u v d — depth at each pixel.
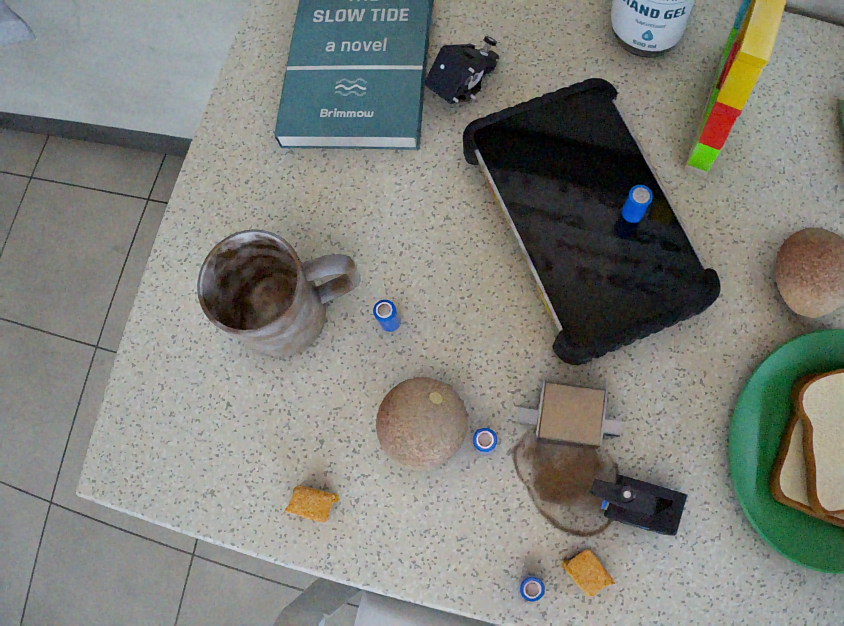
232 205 0.658
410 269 0.627
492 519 0.567
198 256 0.648
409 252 0.631
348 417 0.598
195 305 0.636
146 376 0.623
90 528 1.333
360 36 0.666
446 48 0.619
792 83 0.642
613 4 0.633
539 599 0.548
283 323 0.532
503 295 0.613
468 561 0.560
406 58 0.655
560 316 0.568
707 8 0.671
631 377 0.586
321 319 0.607
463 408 0.545
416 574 0.561
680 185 0.625
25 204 1.537
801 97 0.638
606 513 0.530
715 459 0.563
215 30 1.006
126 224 1.495
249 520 0.583
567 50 0.670
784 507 0.538
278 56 0.697
